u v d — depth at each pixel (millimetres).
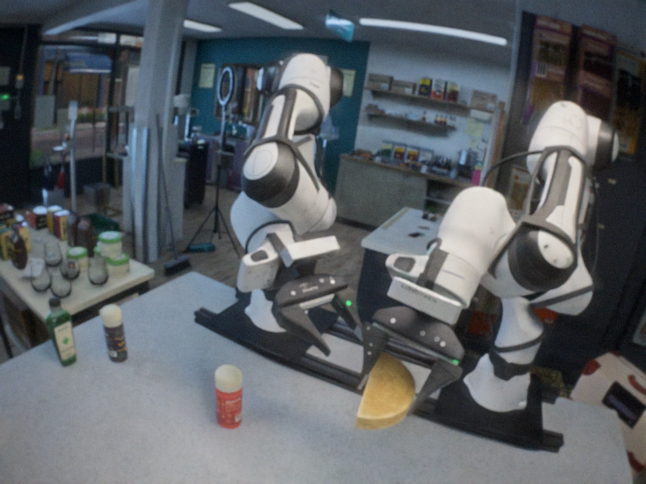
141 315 1060
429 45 4152
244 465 646
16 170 3499
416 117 4539
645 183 1386
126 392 755
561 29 1292
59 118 3926
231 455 664
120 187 5160
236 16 3887
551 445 721
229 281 3005
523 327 759
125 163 3267
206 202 4988
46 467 485
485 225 505
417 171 4270
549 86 1395
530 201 451
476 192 529
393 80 4484
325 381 932
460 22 2855
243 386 869
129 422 674
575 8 1350
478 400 842
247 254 648
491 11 2322
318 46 4935
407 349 1052
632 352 1585
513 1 1568
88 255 1398
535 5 1443
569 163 480
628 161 1406
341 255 3895
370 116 4913
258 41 5274
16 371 681
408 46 4453
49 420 595
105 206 3819
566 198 451
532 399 855
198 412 757
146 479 554
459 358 457
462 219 513
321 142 5316
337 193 4771
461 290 482
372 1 2793
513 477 655
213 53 5647
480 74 4189
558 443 705
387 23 3316
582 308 683
